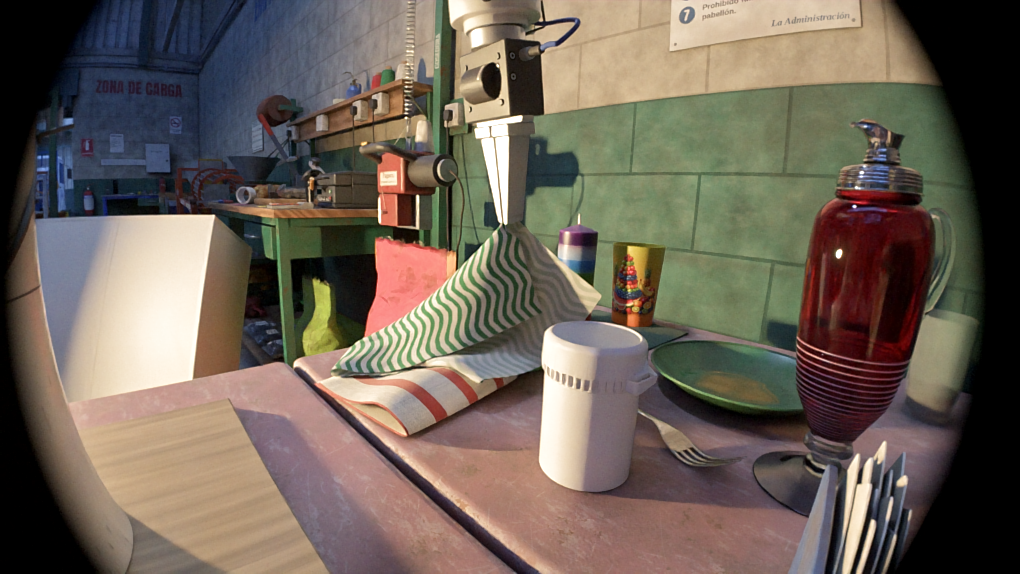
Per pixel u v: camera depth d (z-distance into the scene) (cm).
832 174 83.7
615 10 116.0
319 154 283.2
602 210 127.6
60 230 132.9
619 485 28.2
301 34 292.3
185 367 128.8
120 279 132.4
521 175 43.3
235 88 457.7
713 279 105.9
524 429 35.5
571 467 27.6
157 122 638.6
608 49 119.5
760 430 35.7
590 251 63.5
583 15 123.9
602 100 123.2
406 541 22.9
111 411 33.3
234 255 159.3
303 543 21.0
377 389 38.2
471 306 43.8
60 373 121.2
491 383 40.7
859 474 13.8
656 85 110.6
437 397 36.8
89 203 579.4
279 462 29.2
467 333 43.3
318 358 49.1
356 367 43.3
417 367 45.0
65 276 129.4
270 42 348.8
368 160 232.3
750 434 35.0
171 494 23.3
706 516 25.2
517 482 28.6
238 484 25.1
